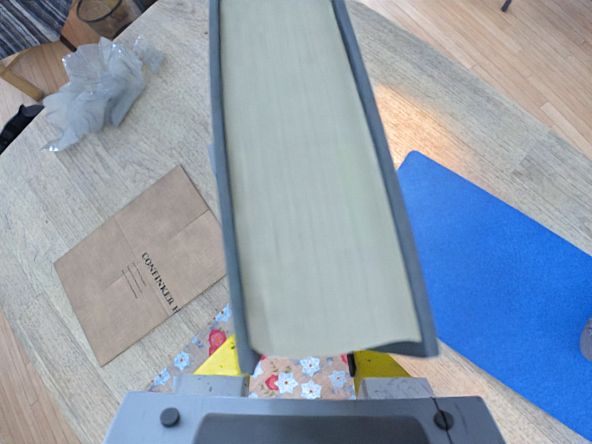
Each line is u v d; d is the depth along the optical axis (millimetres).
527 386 418
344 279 74
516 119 514
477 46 1425
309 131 86
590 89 1298
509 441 408
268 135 85
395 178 78
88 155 623
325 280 74
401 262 74
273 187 80
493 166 502
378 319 71
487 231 476
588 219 460
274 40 96
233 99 87
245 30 97
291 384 470
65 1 994
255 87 90
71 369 525
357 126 86
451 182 502
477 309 453
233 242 71
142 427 95
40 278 576
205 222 547
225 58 92
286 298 72
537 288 446
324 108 89
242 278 73
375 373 133
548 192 479
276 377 475
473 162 508
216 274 523
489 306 451
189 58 642
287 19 100
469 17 1468
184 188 568
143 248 553
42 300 564
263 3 101
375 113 84
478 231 479
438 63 558
